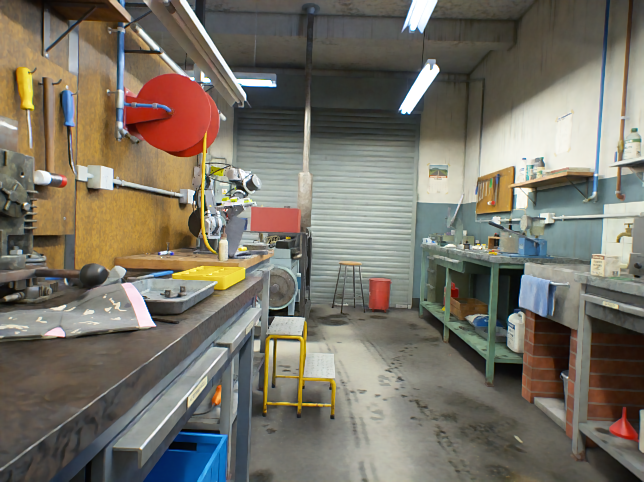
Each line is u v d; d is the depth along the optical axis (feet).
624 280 5.609
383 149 17.882
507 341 10.062
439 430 7.016
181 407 1.928
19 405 1.220
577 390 6.311
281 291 12.988
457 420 7.416
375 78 17.107
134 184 5.593
